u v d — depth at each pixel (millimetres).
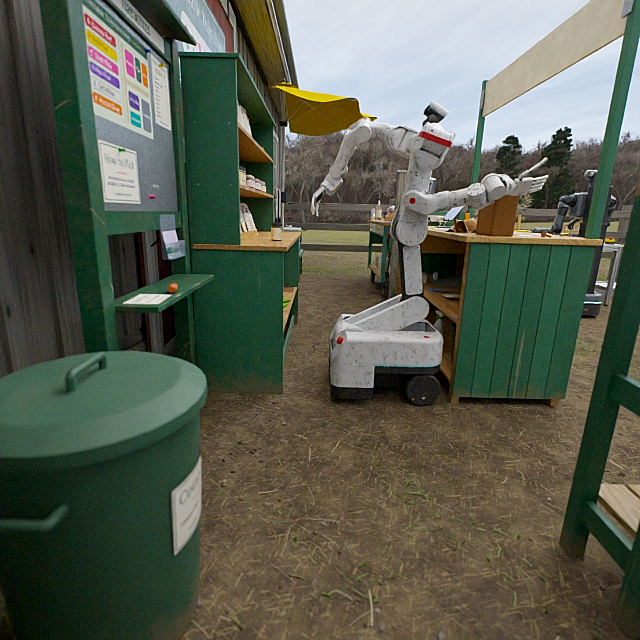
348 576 1127
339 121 5022
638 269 989
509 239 1923
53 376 862
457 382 2128
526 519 1358
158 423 738
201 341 2169
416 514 1368
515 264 1965
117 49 1224
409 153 2198
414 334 2119
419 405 2139
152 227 1486
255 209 3416
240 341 2168
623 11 1760
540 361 2095
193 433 878
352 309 4262
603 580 1136
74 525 704
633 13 1711
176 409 783
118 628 804
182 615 935
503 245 1942
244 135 2142
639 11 1704
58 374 873
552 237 2004
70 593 744
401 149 2197
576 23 2124
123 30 1258
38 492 672
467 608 1044
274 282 2084
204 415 1987
